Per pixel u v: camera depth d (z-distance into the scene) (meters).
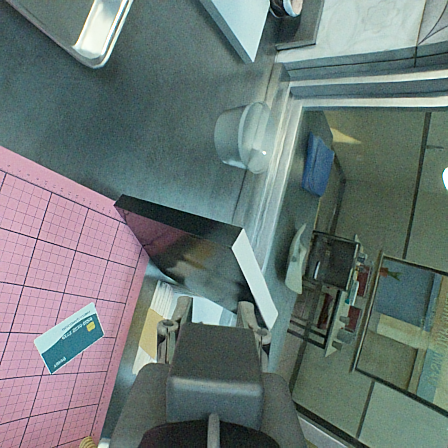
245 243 0.231
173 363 0.082
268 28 0.552
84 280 0.329
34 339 0.287
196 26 0.399
